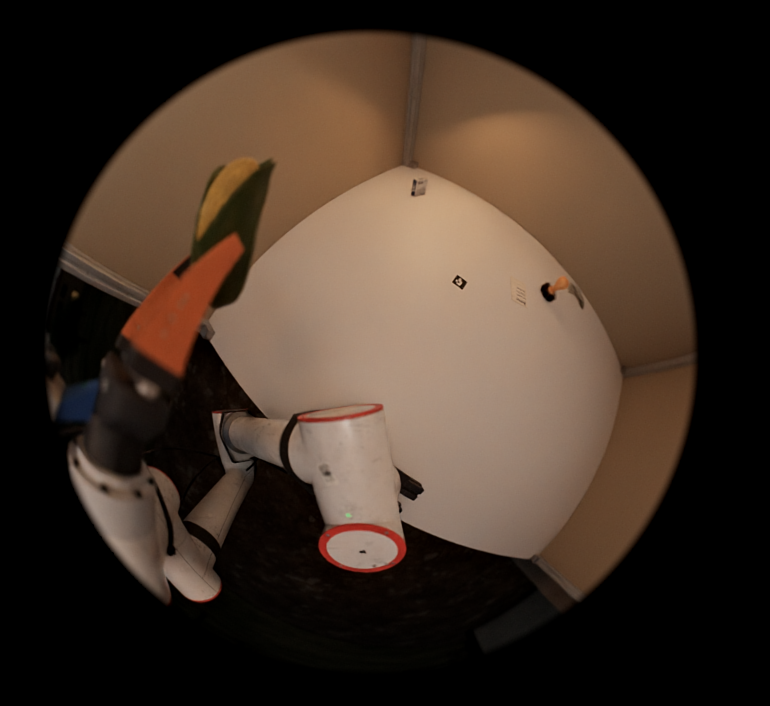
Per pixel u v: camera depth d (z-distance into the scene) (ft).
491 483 1.235
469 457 1.303
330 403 1.419
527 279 1.608
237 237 0.308
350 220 1.764
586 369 1.382
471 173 1.603
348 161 1.457
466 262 1.637
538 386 1.387
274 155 0.845
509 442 1.305
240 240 0.332
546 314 1.526
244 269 0.408
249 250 0.382
